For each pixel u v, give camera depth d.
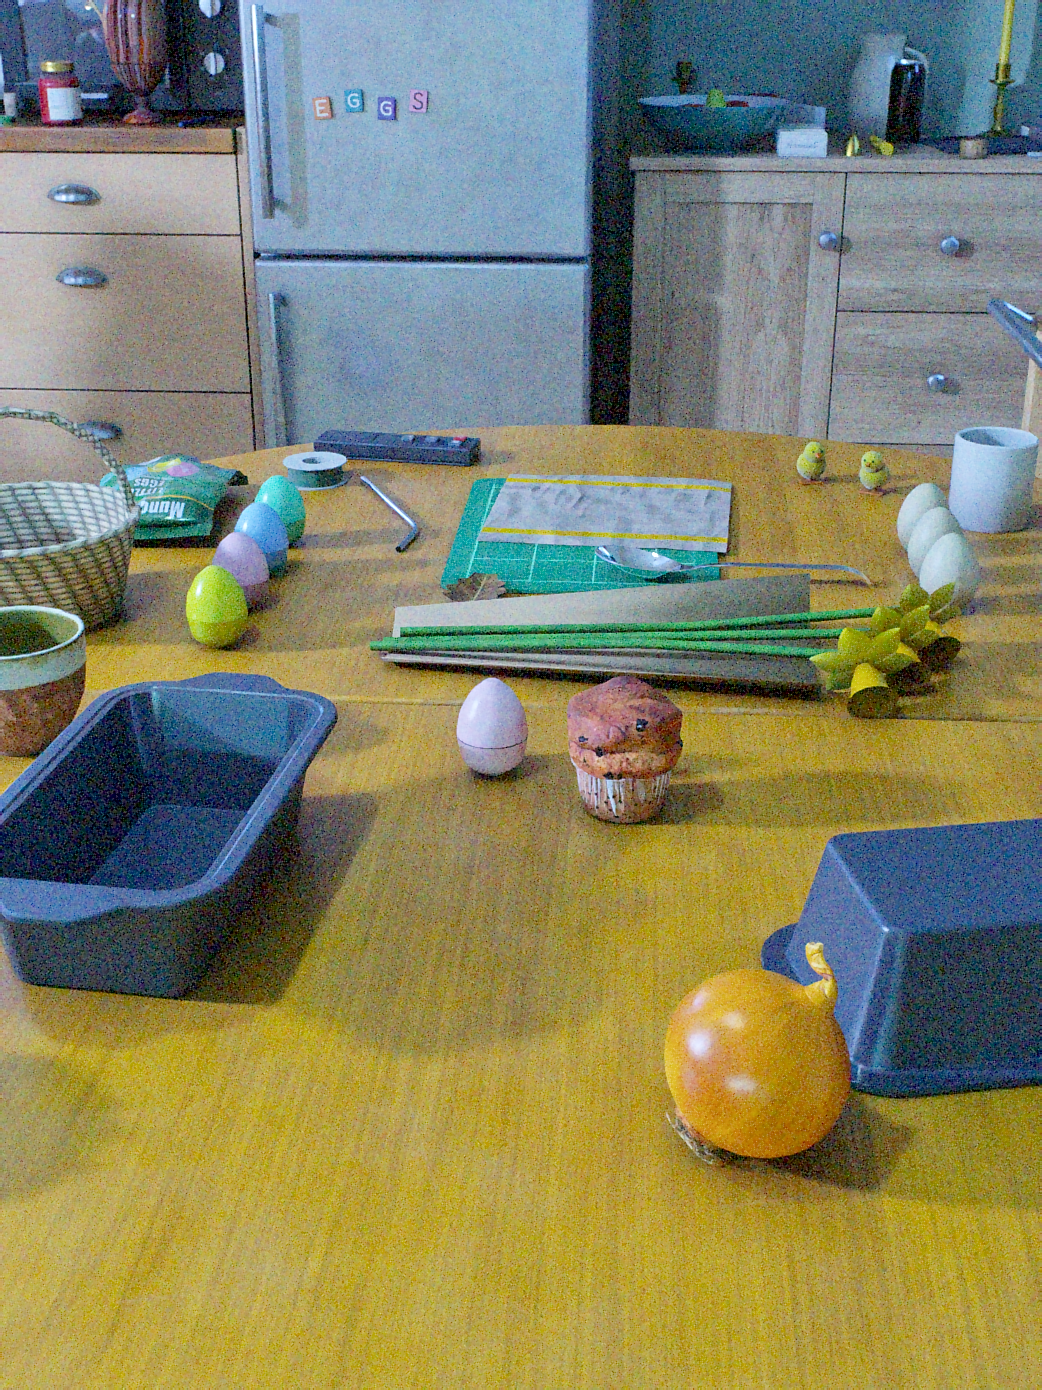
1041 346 1.822
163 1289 0.640
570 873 0.927
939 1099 0.746
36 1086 0.754
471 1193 0.690
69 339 3.156
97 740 0.942
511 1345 0.615
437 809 0.996
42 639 1.095
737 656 1.201
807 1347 0.614
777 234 3.144
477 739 1.013
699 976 0.835
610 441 1.734
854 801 1.005
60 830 0.891
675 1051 0.692
